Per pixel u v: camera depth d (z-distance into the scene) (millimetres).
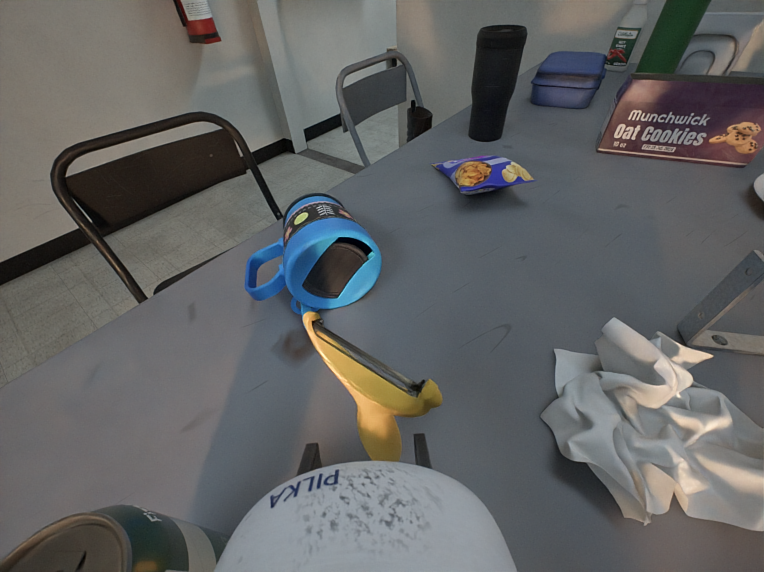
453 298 355
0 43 1272
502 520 215
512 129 674
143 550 124
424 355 307
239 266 416
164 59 1685
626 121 528
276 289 333
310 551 62
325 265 320
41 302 1461
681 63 840
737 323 311
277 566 61
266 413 277
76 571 117
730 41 772
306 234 293
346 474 81
